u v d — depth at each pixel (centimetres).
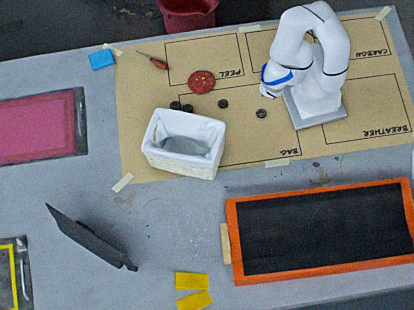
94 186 252.4
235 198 239.8
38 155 259.0
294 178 248.2
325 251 228.6
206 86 266.2
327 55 217.5
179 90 267.9
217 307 229.3
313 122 255.9
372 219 234.8
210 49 275.5
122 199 249.4
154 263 237.8
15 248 243.2
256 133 257.3
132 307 231.3
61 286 236.2
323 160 250.5
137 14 402.0
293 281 231.3
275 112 260.6
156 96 267.5
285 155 252.4
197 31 280.0
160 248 240.1
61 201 250.7
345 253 227.7
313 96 251.3
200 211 245.2
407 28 384.9
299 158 251.5
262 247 233.4
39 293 235.5
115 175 253.8
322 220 235.7
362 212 235.6
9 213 249.9
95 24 401.0
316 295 228.5
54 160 258.4
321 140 254.1
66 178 254.7
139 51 277.5
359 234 232.8
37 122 265.4
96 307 232.0
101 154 258.1
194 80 267.8
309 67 230.5
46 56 280.2
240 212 237.4
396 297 294.8
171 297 231.9
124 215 246.5
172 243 240.6
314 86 246.3
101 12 404.7
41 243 243.8
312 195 237.9
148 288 233.9
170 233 242.3
